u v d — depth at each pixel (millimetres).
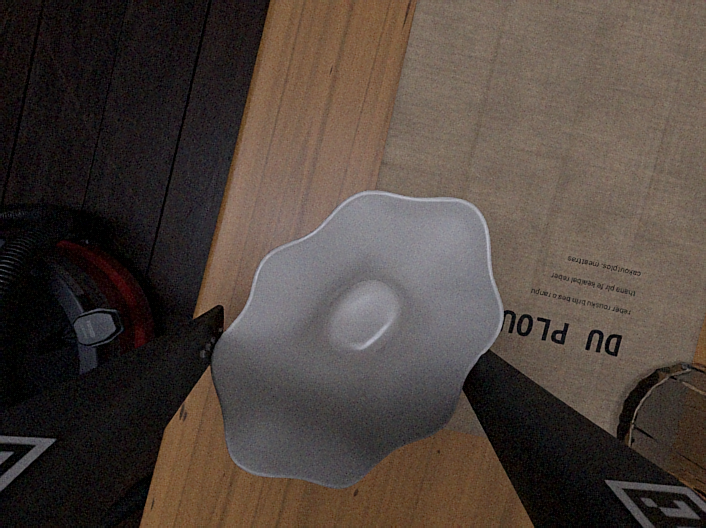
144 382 116
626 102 257
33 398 100
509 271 264
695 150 260
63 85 804
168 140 812
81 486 87
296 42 257
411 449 275
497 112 257
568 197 261
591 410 270
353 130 261
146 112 808
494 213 261
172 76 804
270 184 263
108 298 684
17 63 801
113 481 100
